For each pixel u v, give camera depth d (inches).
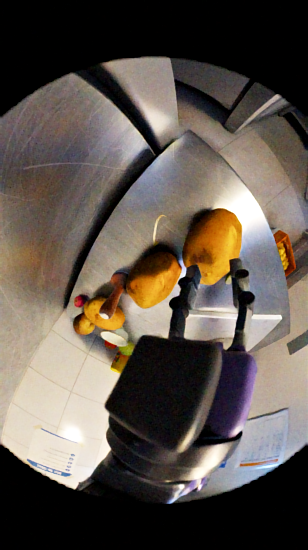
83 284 12.67
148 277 7.08
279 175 18.16
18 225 2.00
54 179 2.12
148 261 7.35
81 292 13.64
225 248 4.95
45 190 2.14
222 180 5.16
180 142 4.21
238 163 22.07
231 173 4.72
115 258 9.89
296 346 15.85
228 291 9.72
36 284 5.18
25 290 4.23
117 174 4.87
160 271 6.93
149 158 5.58
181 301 3.90
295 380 10.31
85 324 14.43
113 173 4.52
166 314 12.88
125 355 18.65
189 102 10.25
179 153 4.70
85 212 5.51
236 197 5.53
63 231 4.88
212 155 4.34
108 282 11.67
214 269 5.70
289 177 16.35
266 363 21.09
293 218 24.73
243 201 5.53
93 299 11.81
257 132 10.97
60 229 4.51
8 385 3.34
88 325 14.80
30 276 4.19
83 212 5.32
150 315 13.47
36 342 10.25
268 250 6.79
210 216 5.19
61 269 7.79
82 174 2.98
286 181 18.05
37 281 5.15
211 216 5.15
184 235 7.82
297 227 25.73
